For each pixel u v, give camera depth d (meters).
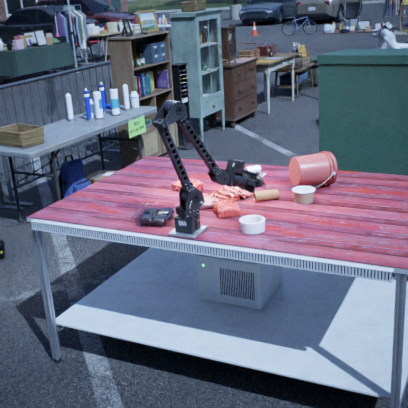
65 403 2.974
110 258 4.550
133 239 2.743
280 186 3.261
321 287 3.455
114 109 5.826
